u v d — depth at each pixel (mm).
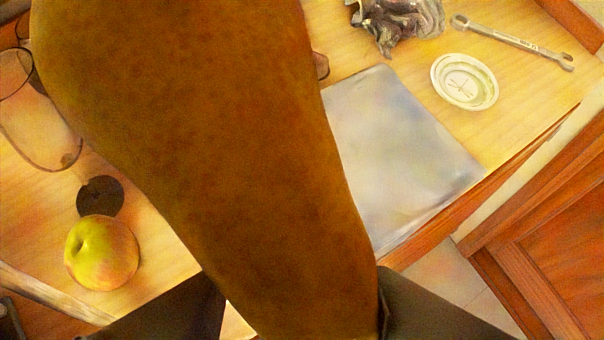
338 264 82
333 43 572
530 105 548
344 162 478
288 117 81
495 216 1131
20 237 412
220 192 77
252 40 79
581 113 748
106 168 460
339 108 506
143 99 74
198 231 81
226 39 77
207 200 78
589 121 738
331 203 84
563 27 643
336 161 90
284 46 84
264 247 79
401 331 83
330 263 81
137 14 71
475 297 1318
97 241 351
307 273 80
